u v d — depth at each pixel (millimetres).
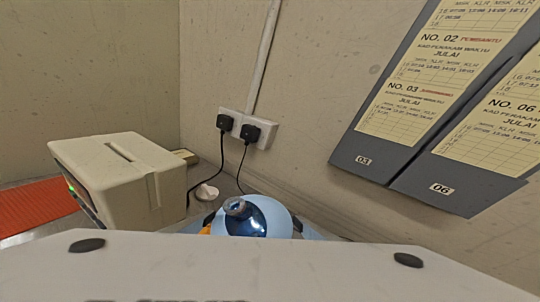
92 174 224
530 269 247
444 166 234
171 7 458
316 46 310
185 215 383
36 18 327
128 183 231
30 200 359
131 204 254
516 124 194
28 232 306
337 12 276
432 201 255
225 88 472
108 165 246
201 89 532
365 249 52
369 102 269
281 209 168
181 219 378
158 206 302
